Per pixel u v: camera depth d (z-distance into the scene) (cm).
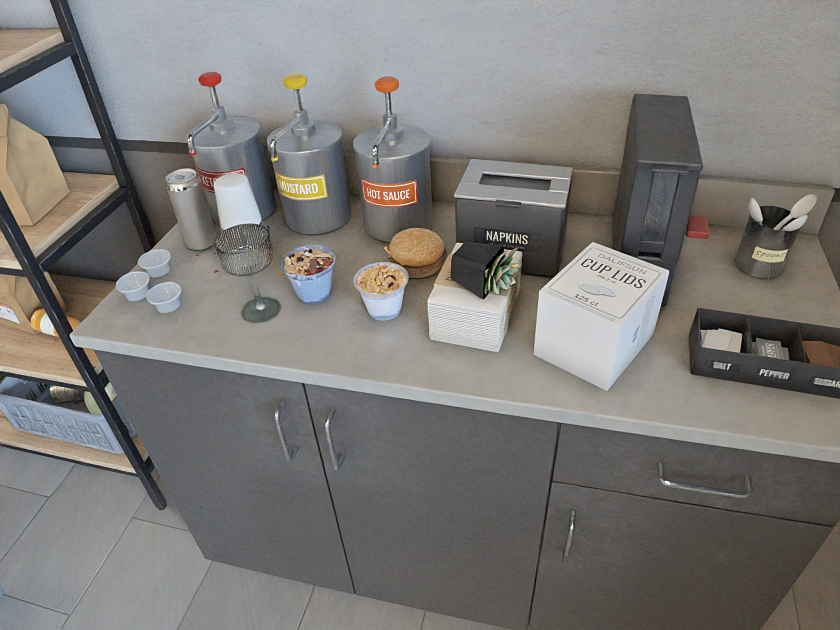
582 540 115.2
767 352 93.7
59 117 152.1
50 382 157.1
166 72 136.8
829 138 111.4
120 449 177.5
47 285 134.3
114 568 173.6
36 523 185.9
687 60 109.4
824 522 96.0
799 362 87.9
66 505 190.4
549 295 91.1
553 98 119.8
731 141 116.4
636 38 109.3
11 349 162.6
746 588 112.5
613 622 132.3
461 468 110.0
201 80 119.4
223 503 141.1
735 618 119.9
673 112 102.5
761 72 107.5
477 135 128.6
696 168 88.9
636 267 95.1
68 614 163.9
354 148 118.3
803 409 88.7
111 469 179.5
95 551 177.9
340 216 130.7
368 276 107.2
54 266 189.2
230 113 139.6
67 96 147.5
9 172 132.0
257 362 102.5
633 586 121.1
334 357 102.4
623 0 105.9
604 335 88.0
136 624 161.1
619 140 121.8
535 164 116.6
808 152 114.0
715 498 98.7
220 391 113.3
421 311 110.1
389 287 104.8
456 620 158.1
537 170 114.8
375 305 105.6
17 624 162.1
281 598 164.9
